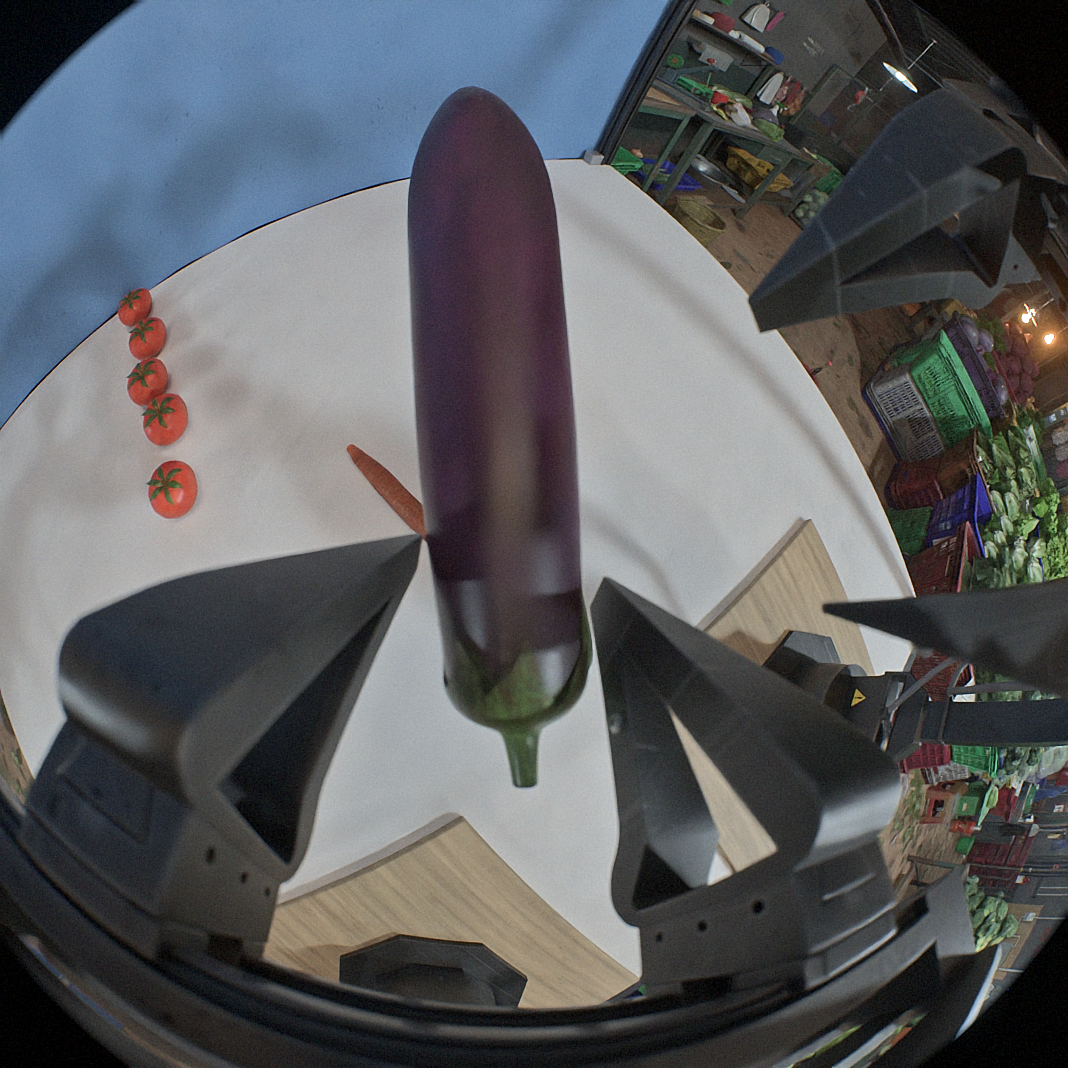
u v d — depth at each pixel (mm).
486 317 86
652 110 929
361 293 433
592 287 515
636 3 217
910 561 1176
